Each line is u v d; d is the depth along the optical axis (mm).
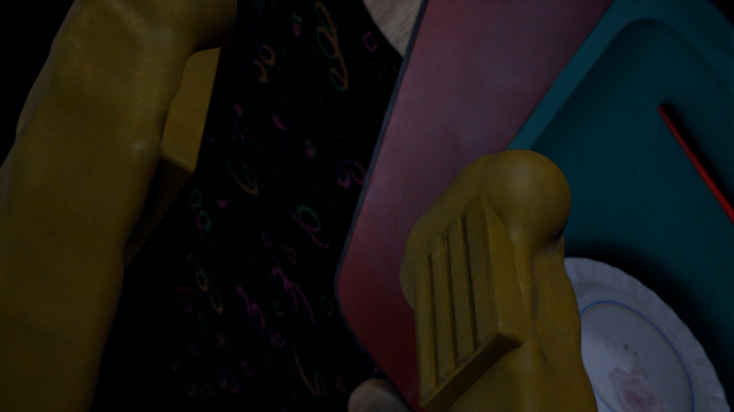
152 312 3888
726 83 616
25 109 159
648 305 745
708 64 635
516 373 170
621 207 743
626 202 737
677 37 643
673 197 704
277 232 2876
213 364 3636
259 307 3163
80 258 130
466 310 179
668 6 624
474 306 177
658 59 667
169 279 3627
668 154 692
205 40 167
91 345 125
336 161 2497
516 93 782
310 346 3007
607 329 805
